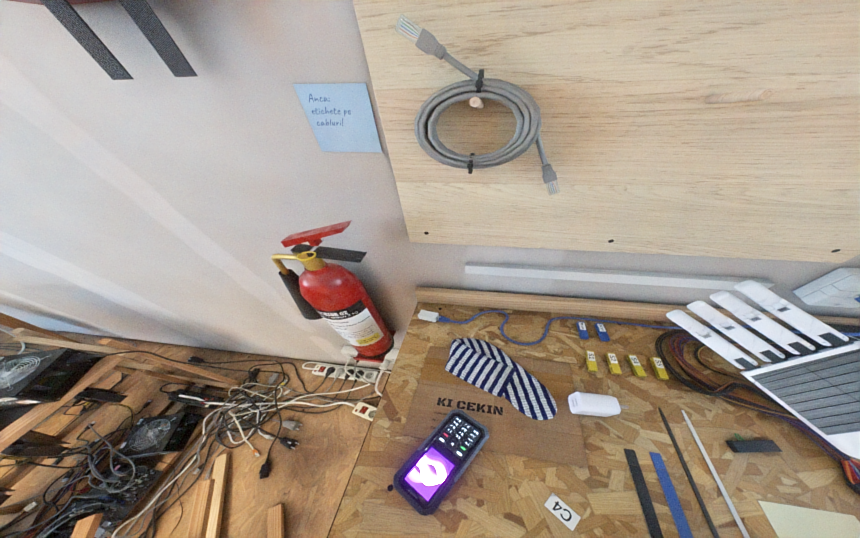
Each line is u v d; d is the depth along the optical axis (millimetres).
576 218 330
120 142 341
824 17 170
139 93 284
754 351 229
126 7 197
